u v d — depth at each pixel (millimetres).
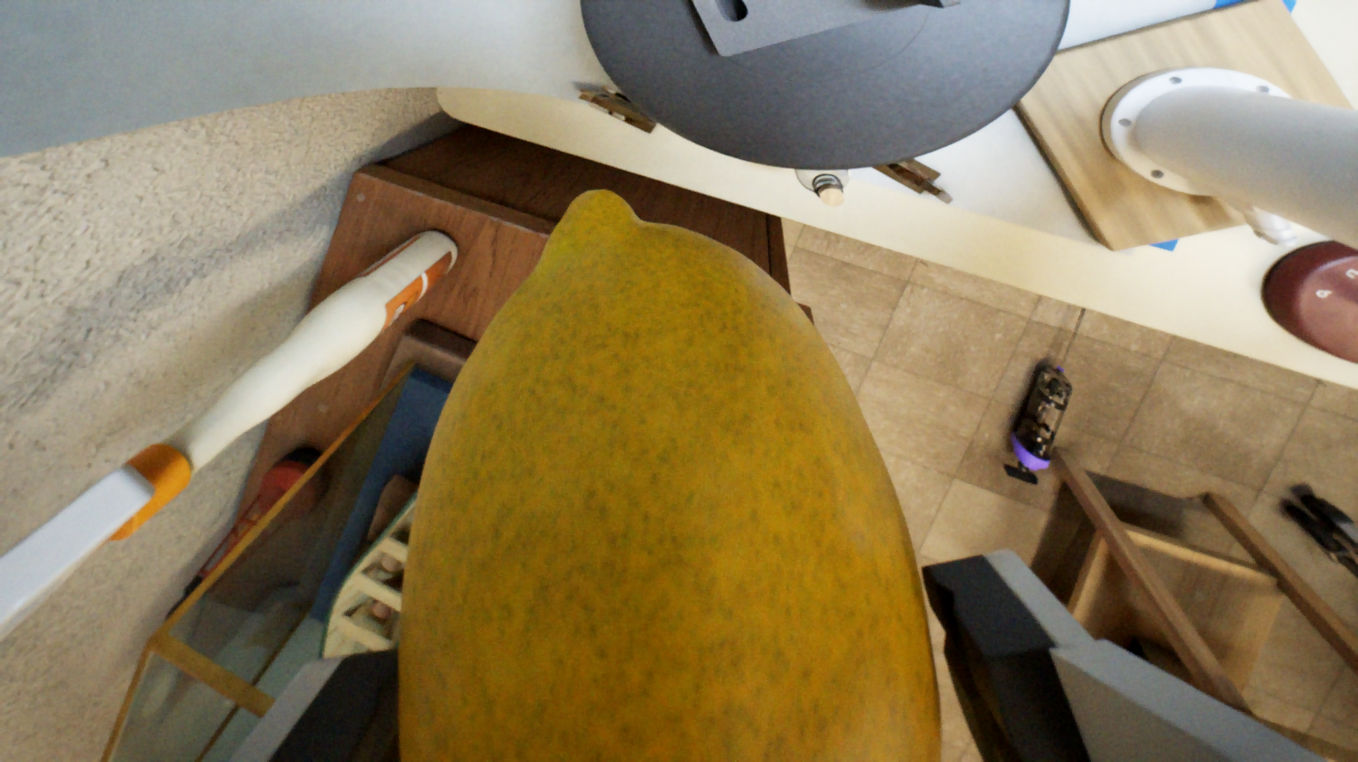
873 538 52
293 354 246
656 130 380
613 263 77
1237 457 949
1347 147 202
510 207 383
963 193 339
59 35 172
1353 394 914
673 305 68
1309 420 927
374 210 369
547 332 65
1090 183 314
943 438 1045
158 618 375
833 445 58
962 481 1039
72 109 184
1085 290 327
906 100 158
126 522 180
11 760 297
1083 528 999
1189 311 317
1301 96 293
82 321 239
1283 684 939
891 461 1065
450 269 358
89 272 234
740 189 369
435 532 51
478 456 54
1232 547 952
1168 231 307
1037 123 319
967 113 155
